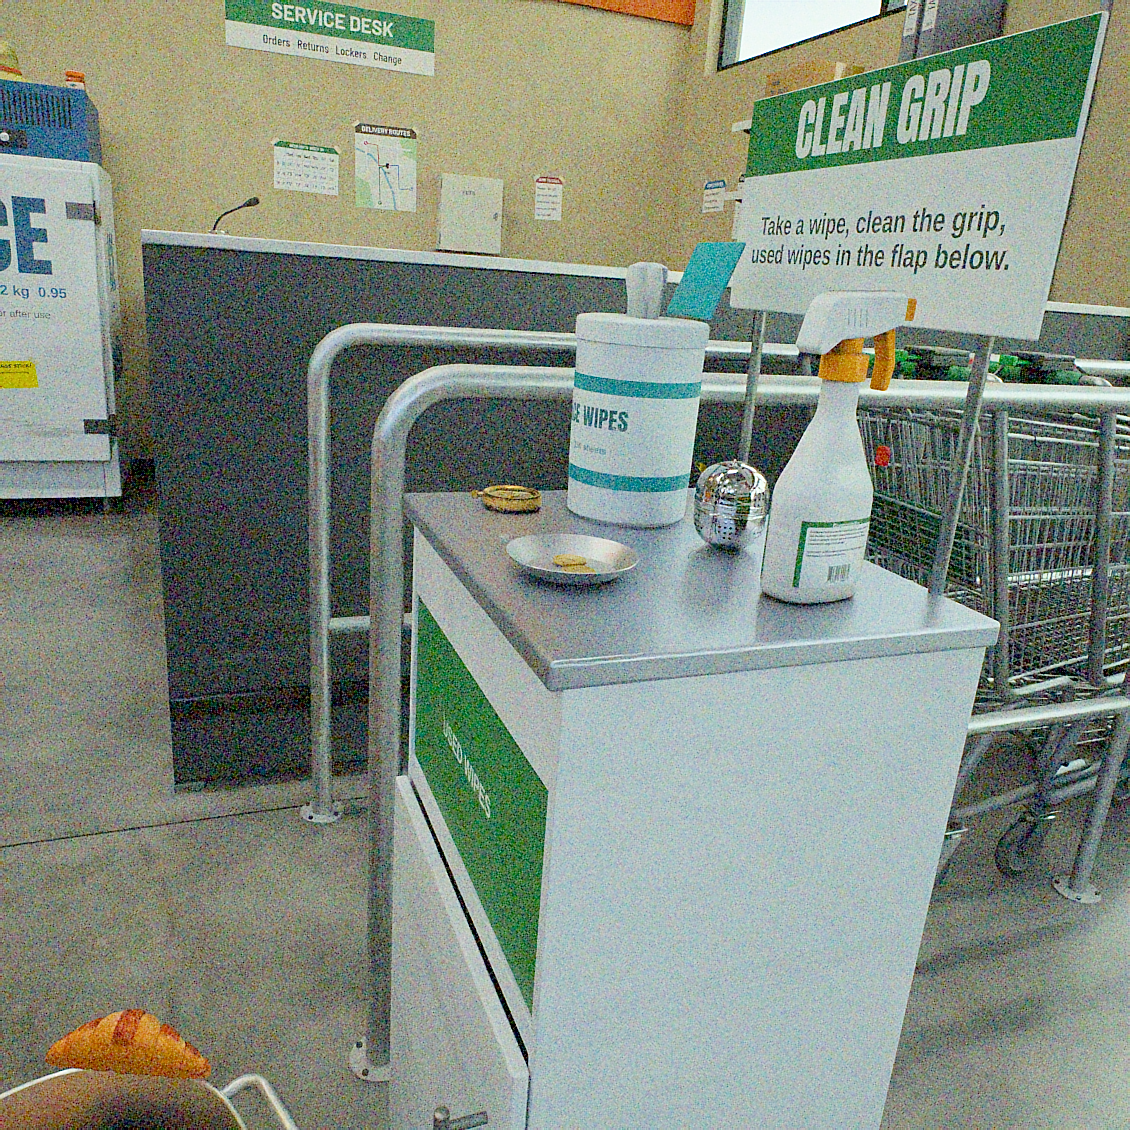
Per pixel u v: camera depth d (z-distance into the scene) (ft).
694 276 2.894
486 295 6.263
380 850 4.035
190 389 5.769
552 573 2.191
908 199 2.393
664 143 16.446
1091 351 8.413
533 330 6.455
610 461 2.762
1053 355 5.406
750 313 7.032
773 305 2.969
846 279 2.633
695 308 2.822
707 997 2.266
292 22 13.820
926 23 9.712
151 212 13.906
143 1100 3.301
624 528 2.804
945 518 2.337
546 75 15.373
